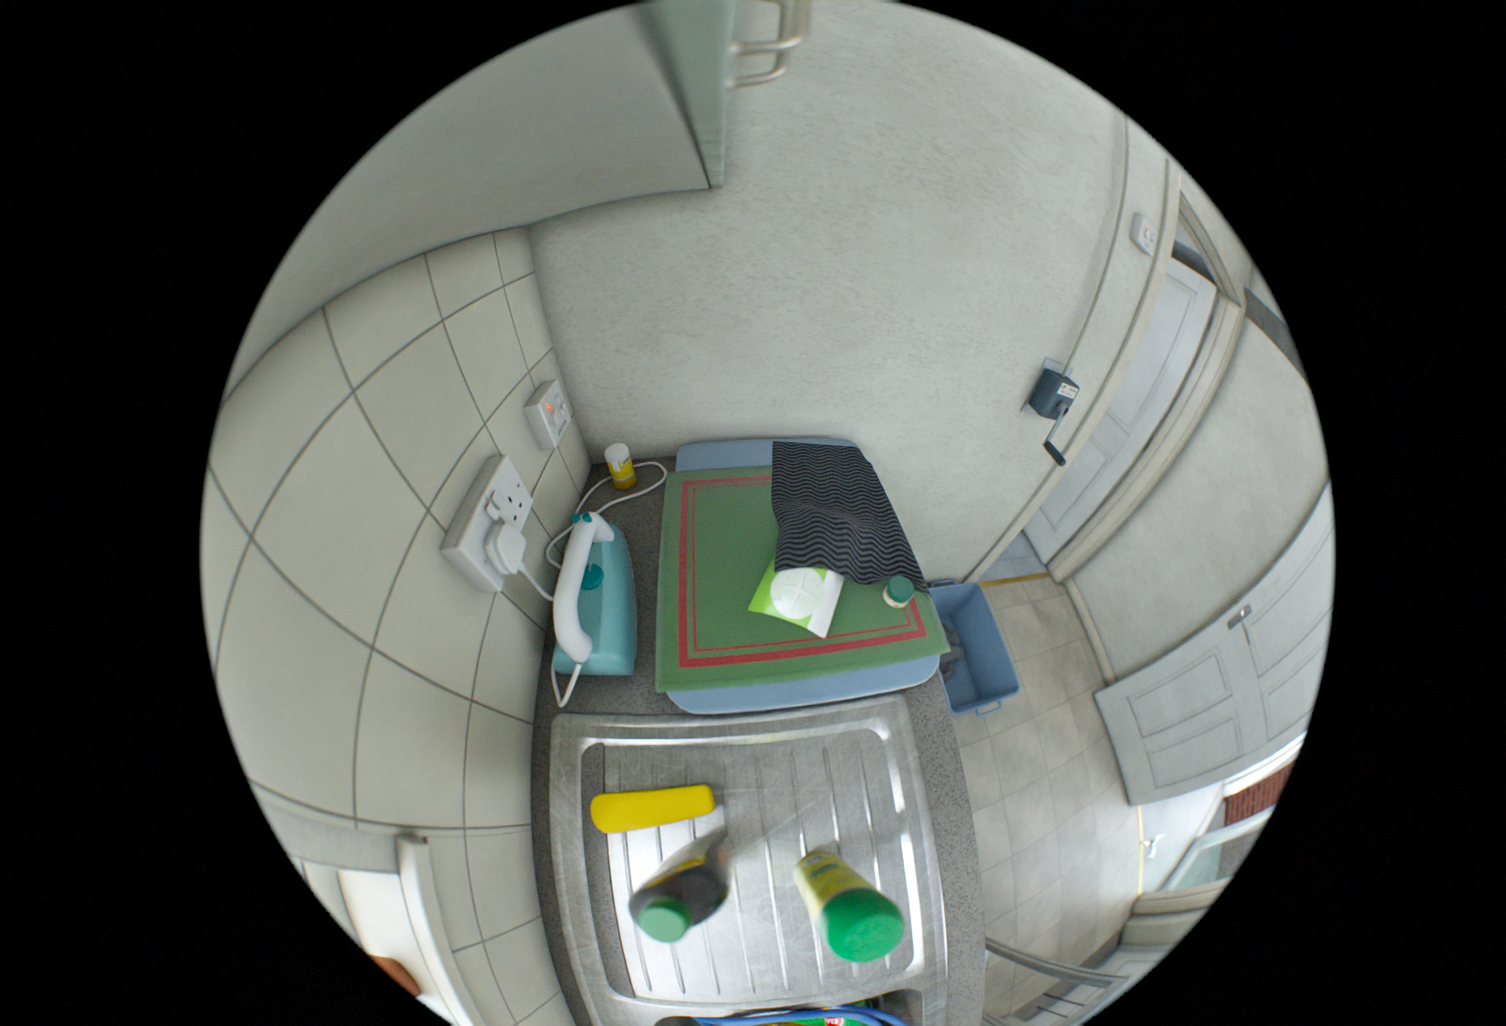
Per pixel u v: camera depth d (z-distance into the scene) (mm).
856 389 633
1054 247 322
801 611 421
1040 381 592
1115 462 1114
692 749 392
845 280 448
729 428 684
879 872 293
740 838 326
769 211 344
